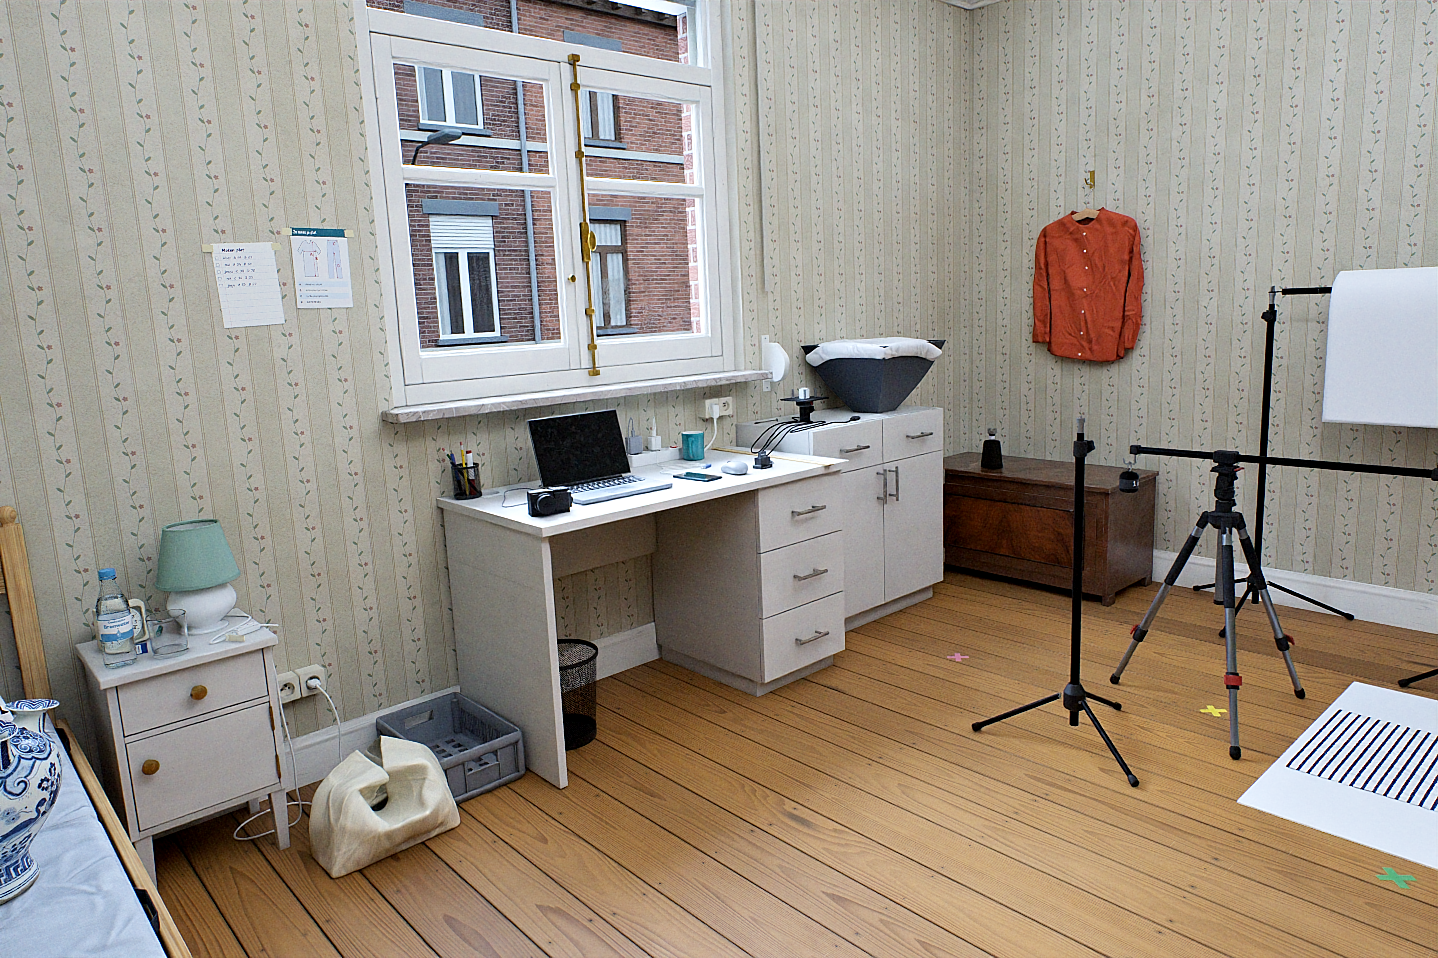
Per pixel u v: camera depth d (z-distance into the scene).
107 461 2.241
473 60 2.817
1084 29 3.994
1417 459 3.345
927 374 4.432
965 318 4.598
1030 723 2.808
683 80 3.353
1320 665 3.137
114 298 2.219
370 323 2.633
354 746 2.707
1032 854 2.156
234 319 2.396
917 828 2.281
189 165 2.296
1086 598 3.913
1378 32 3.250
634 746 2.769
